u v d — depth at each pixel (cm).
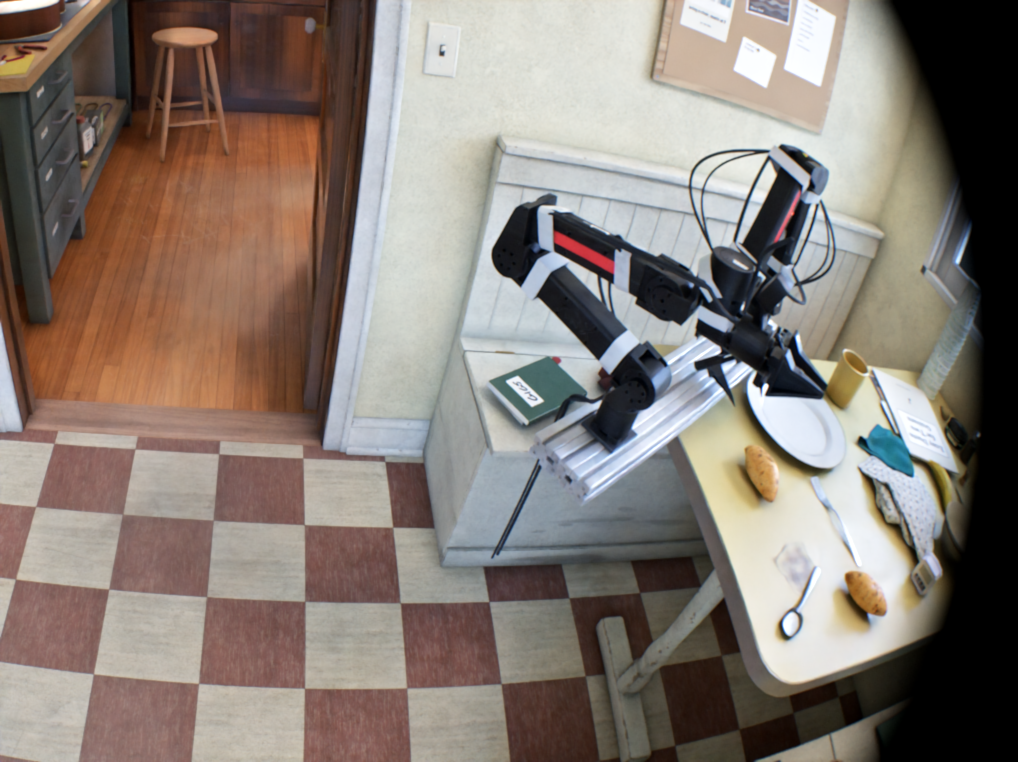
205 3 351.7
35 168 216.1
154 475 195.0
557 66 125.6
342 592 165.8
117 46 349.8
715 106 122.4
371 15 127.1
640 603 154.9
